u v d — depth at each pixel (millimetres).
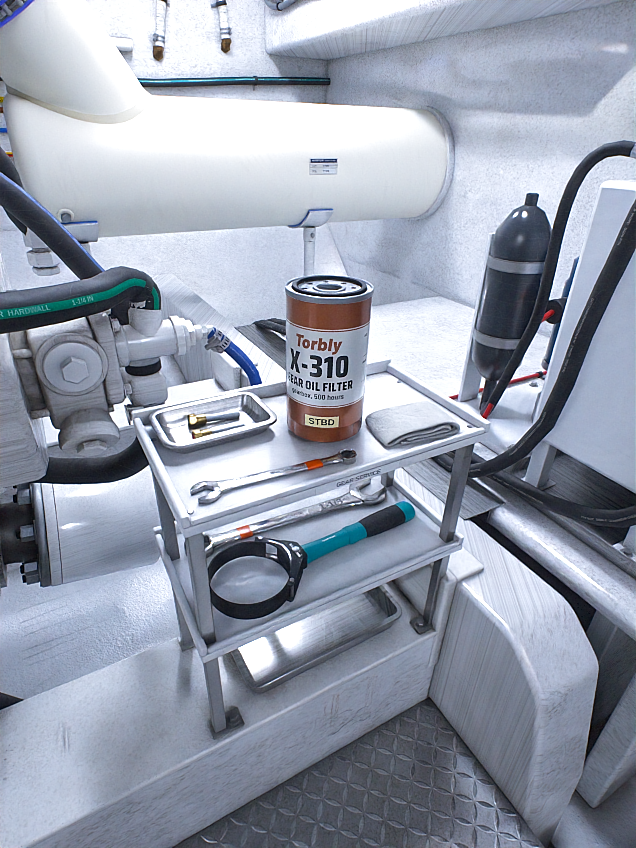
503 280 1022
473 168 1866
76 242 709
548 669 691
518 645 693
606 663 888
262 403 636
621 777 922
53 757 639
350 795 784
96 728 671
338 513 778
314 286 539
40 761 635
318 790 789
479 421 629
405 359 1536
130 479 989
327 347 524
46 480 806
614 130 1412
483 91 1754
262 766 745
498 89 1701
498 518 920
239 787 740
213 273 2482
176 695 712
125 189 1458
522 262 989
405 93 2081
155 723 678
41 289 534
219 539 707
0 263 843
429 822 755
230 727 671
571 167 1543
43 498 905
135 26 2076
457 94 1853
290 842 731
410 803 776
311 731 769
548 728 696
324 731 790
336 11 1828
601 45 1392
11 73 1281
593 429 817
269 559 691
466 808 772
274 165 1626
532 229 968
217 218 1674
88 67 1309
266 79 2367
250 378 766
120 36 2067
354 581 660
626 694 820
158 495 626
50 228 683
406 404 643
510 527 899
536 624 714
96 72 1327
